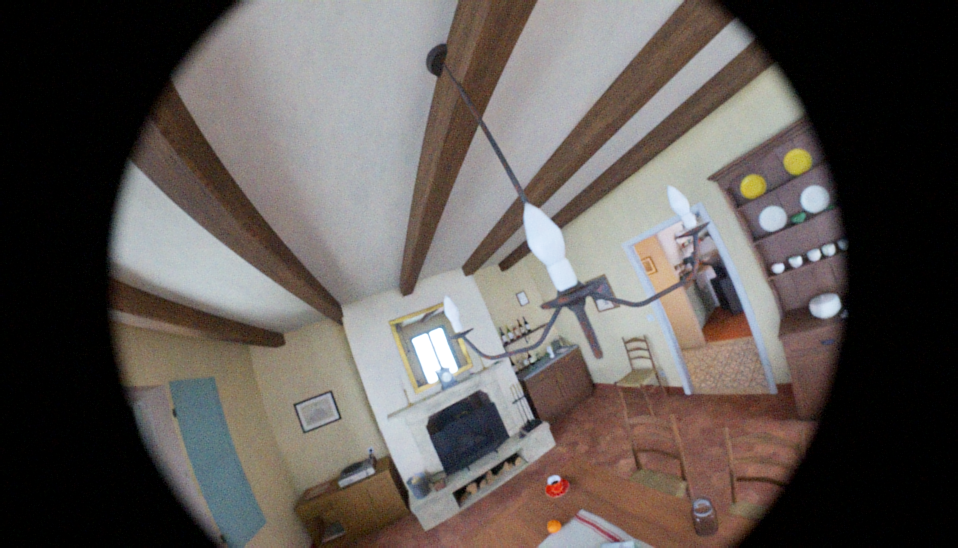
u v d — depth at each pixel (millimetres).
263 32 357
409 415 2555
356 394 2941
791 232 1232
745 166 1300
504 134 1147
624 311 2982
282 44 409
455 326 608
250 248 864
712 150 1610
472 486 2361
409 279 2412
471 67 583
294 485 2267
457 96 668
